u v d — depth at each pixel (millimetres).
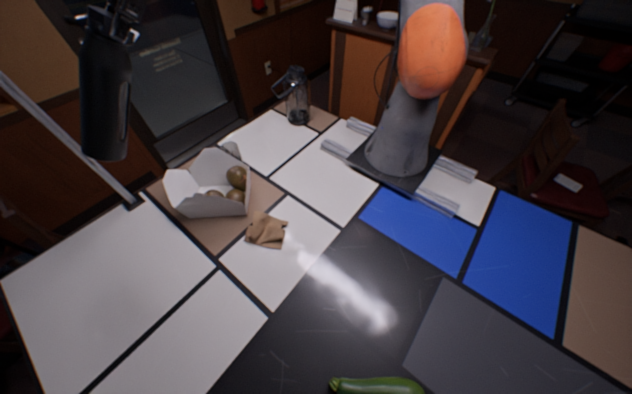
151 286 667
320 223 788
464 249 727
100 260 715
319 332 594
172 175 755
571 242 738
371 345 576
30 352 573
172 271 692
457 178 902
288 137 1064
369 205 831
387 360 557
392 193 863
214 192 760
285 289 658
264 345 578
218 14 1821
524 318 609
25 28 1157
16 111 1262
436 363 553
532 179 1440
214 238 757
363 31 1324
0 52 1135
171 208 831
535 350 567
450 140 2368
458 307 626
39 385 534
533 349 568
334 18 1422
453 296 643
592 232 759
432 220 791
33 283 674
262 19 2135
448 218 796
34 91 1280
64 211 1663
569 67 2214
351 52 1508
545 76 2634
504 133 2428
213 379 538
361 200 845
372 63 1468
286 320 611
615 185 1993
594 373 539
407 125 727
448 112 1361
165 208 831
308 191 872
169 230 777
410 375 540
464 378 535
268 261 709
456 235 756
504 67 2953
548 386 526
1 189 1365
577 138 1090
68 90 1381
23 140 1338
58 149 1475
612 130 2443
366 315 616
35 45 1207
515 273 680
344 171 933
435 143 1534
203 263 706
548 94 2457
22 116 1287
